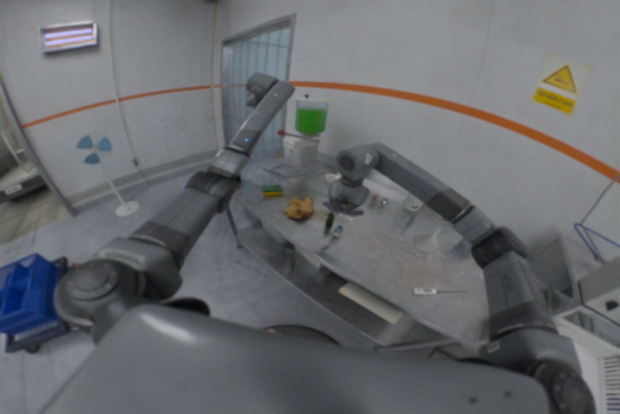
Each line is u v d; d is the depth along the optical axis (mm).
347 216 875
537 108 446
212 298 1156
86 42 652
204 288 1217
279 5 862
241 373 58
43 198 1689
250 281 1337
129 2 625
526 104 472
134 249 180
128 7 666
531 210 643
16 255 784
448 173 907
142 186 2226
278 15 936
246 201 912
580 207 440
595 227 389
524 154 584
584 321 294
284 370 63
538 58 317
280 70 2548
